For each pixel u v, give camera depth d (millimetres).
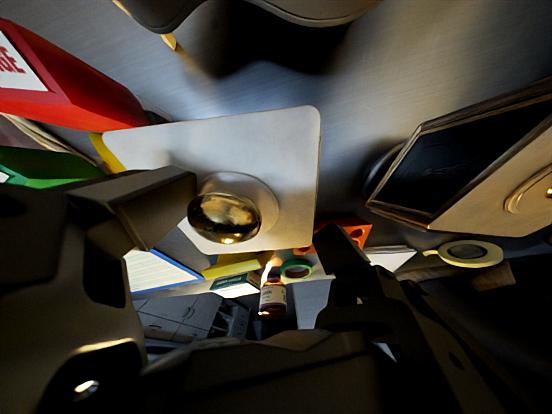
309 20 50
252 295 2280
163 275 253
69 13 68
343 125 103
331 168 125
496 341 287
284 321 3691
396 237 197
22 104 50
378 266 51
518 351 266
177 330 1192
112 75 82
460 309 345
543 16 72
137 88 86
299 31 73
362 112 98
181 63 80
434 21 72
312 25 52
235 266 125
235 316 2162
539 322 2608
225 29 72
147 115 86
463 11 70
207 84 86
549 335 2534
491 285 460
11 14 68
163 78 84
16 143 105
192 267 241
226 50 77
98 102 56
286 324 3968
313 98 92
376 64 82
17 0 65
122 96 64
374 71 84
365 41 76
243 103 93
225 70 82
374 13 70
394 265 221
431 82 88
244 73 83
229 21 71
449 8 70
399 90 90
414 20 72
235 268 125
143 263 223
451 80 87
